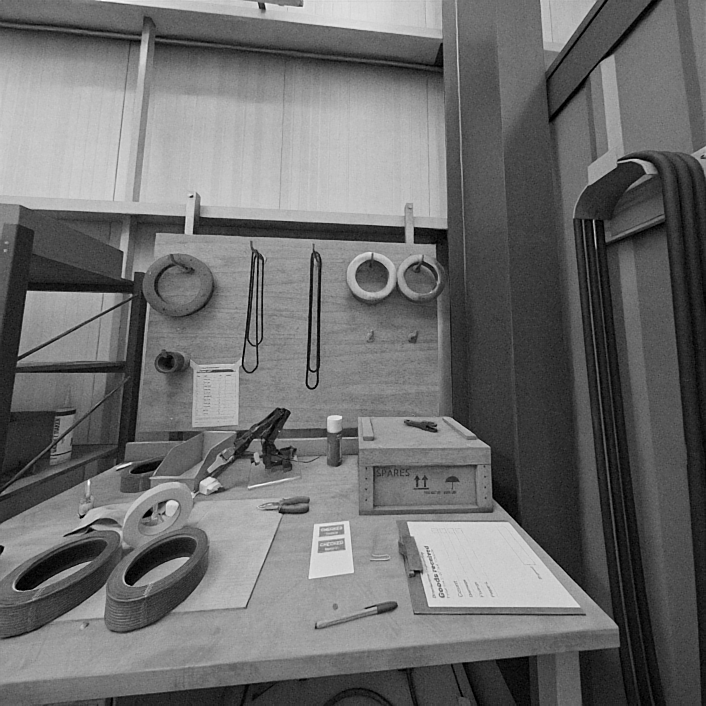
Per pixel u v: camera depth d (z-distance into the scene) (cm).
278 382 106.7
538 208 79.9
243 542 56.2
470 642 37.8
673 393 53.0
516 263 77.4
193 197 112.9
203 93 143.4
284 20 129.8
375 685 78.7
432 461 68.2
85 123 136.2
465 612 41.5
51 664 34.6
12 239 66.2
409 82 155.1
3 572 48.7
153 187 136.0
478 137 112.0
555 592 45.0
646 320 58.0
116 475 86.4
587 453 71.8
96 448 99.0
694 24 49.7
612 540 54.2
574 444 75.8
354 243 115.3
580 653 68.1
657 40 56.5
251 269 102.0
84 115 136.6
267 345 107.8
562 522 71.1
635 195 57.9
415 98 154.4
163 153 138.2
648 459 57.0
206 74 144.6
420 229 138.6
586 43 72.1
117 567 44.2
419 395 111.1
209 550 53.9
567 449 73.2
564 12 170.0
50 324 125.3
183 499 59.4
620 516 55.1
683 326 42.8
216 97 143.8
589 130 72.3
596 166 56.3
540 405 73.8
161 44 144.1
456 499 69.1
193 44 141.9
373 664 36.4
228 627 39.3
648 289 57.7
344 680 79.8
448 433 80.6
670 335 53.6
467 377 118.0
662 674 53.7
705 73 48.1
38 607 38.9
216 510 67.4
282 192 141.7
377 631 38.9
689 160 46.6
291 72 149.1
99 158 135.1
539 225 79.3
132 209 114.4
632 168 53.8
